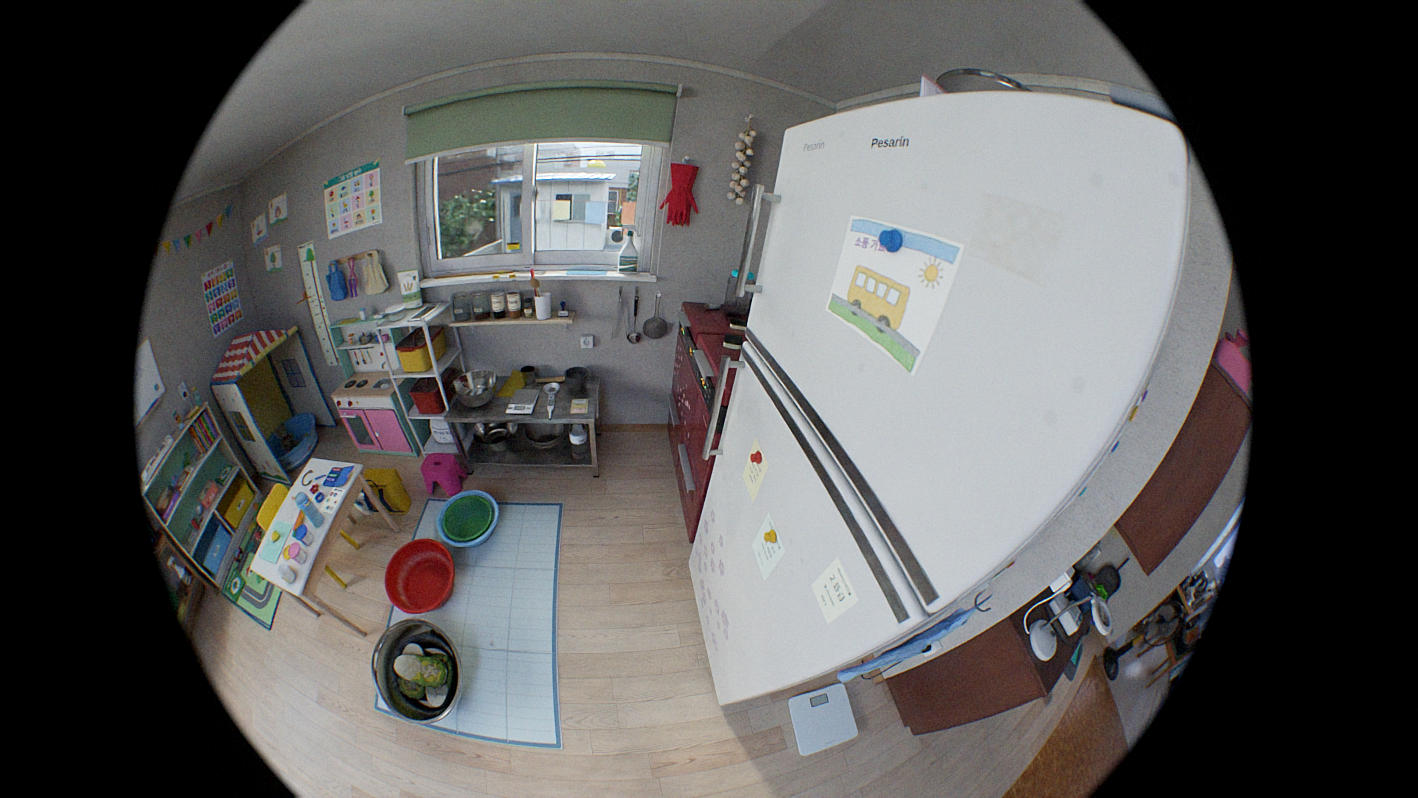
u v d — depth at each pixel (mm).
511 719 713
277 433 1119
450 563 1083
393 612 874
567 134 1129
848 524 393
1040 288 146
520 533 1446
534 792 480
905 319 303
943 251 239
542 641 1031
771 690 548
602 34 728
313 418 1422
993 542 186
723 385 807
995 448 198
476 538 1313
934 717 627
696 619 1243
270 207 575
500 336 1676
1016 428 178
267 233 658
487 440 1794
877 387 354
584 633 1108
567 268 1603
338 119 565
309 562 533
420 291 1385
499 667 879
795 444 549
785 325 582
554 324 1713
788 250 554
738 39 746
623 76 1010
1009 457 183
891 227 304
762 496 676
